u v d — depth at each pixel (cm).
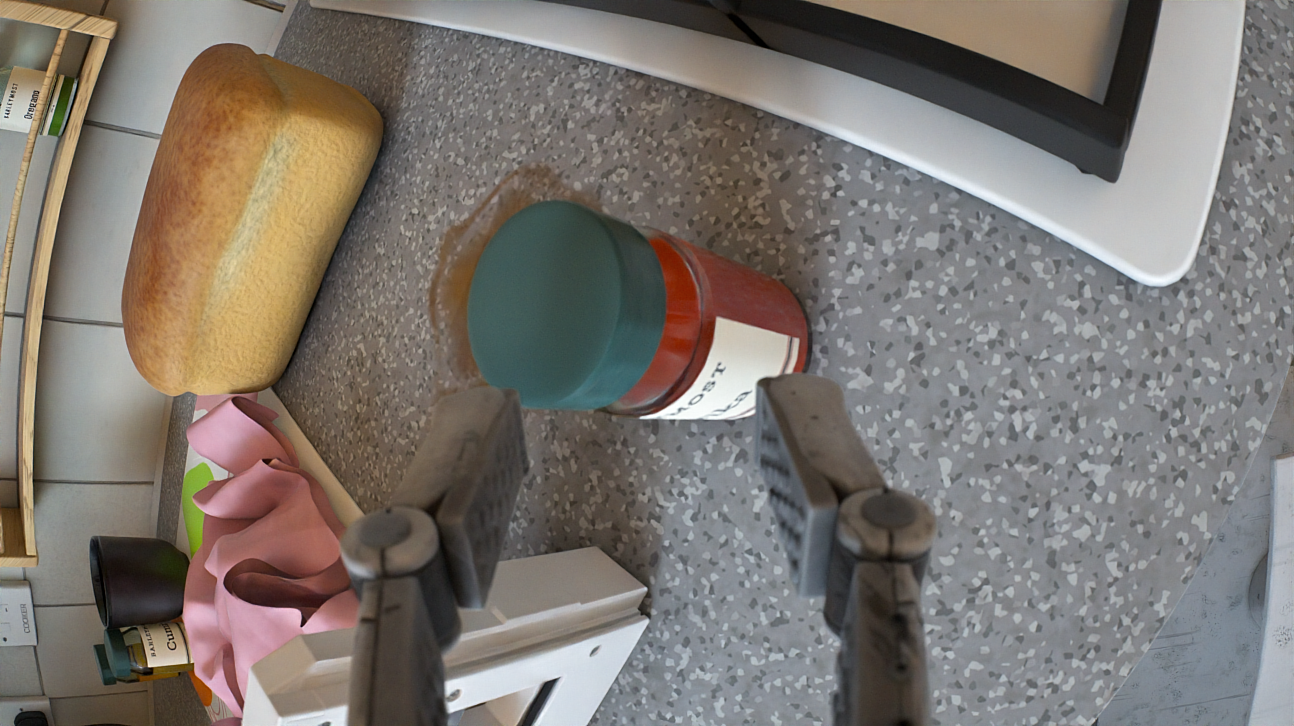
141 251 27.1
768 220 20.0
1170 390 12.9
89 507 47.9
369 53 34.4
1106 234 13.6
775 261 19.8
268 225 28.0
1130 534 13.3
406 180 30.7
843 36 14.9
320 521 29.9
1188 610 70.1
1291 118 10.0
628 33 22.7
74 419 44.0
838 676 6.4
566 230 12.7
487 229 27.0
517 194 26.2
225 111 23.9
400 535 7.5
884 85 16.7
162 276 26.4
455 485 8.7
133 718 59.2
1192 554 12.1
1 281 30.5
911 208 17.4
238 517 34.1
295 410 35.8
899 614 6.0
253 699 11.8
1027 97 12.2
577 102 24.7
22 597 43.0
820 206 19.0
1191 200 12.1
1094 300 14.3
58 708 49.9
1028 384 15.3
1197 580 69.9
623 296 11.9
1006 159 15.2
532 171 25.8
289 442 35.3
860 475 8.2
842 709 5.5
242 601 24.6
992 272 16.0
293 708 11.5
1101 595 13.5
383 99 32.8
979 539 15.8
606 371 12.3
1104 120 11.1
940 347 16.8
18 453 40.5
